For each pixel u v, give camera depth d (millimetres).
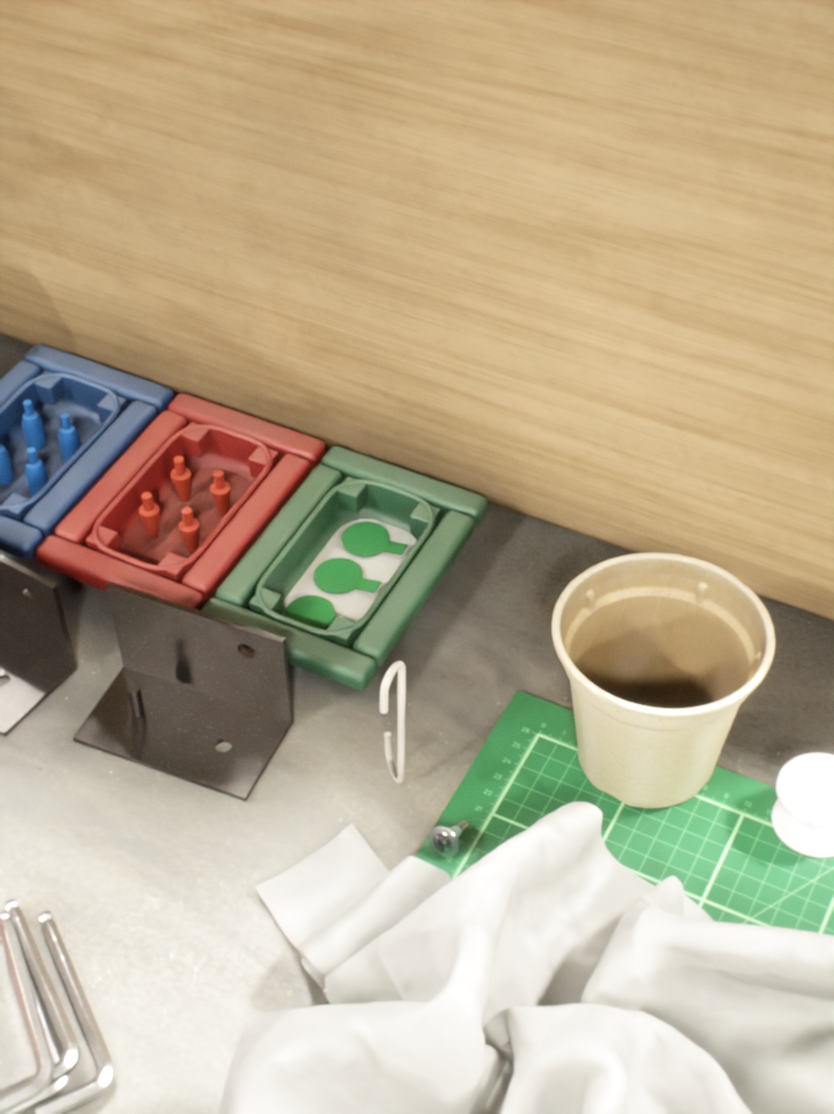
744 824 785
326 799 802
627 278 787
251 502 899
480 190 793
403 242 835
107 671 856
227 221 881
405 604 849
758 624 761
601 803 793
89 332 991
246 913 760
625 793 783
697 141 723
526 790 799
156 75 839
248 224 876
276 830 790
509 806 793
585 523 905
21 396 962
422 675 852
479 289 833
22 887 771
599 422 853
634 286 788
